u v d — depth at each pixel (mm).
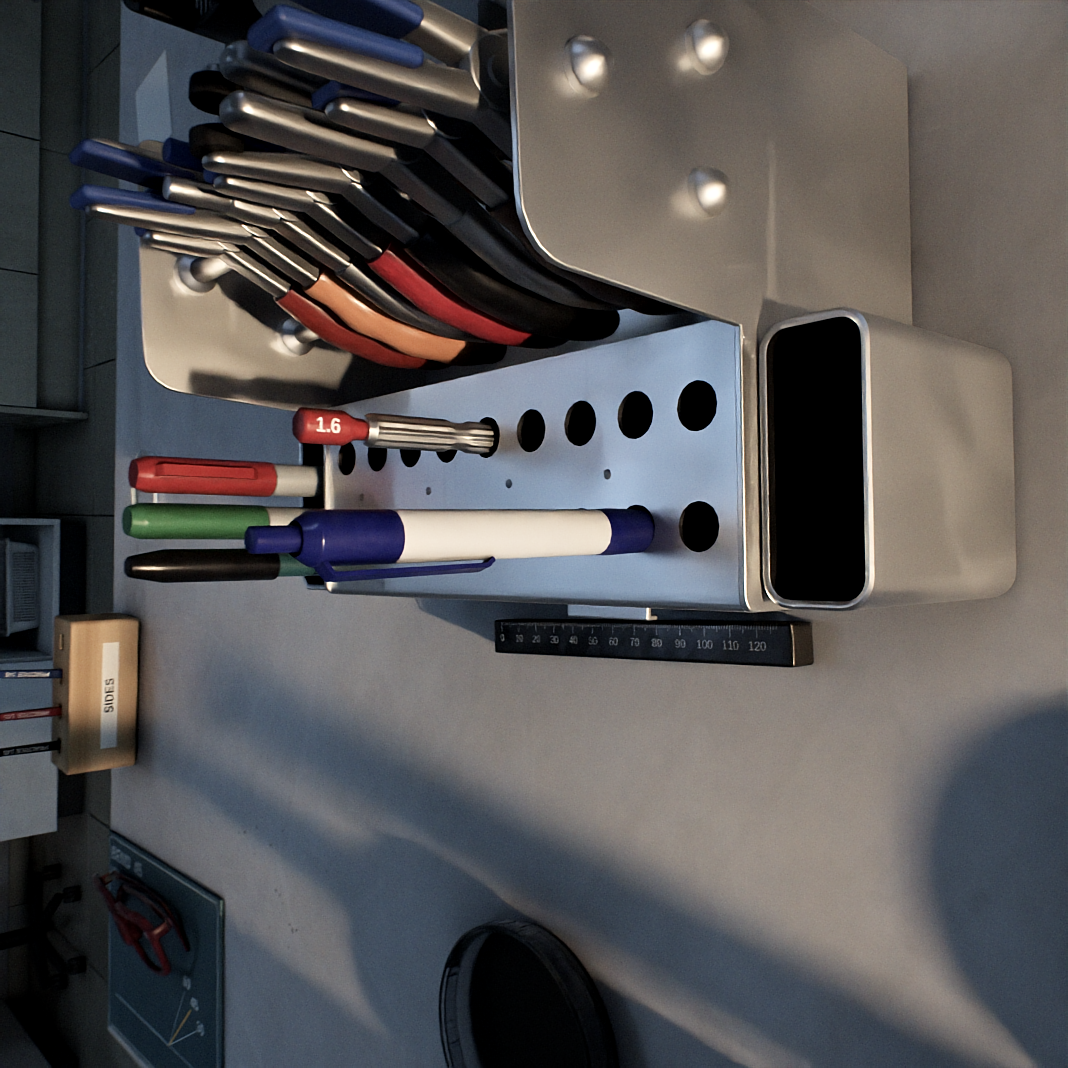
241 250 279
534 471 274
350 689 496
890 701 280
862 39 258
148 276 315
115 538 747
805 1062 300
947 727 268
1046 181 250
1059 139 247
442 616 439
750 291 223
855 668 288
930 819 271
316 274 276
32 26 2961
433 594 309
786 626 293
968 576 231
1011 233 256
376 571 190
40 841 3446
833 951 293
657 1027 344
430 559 200
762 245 227
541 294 248
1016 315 255
